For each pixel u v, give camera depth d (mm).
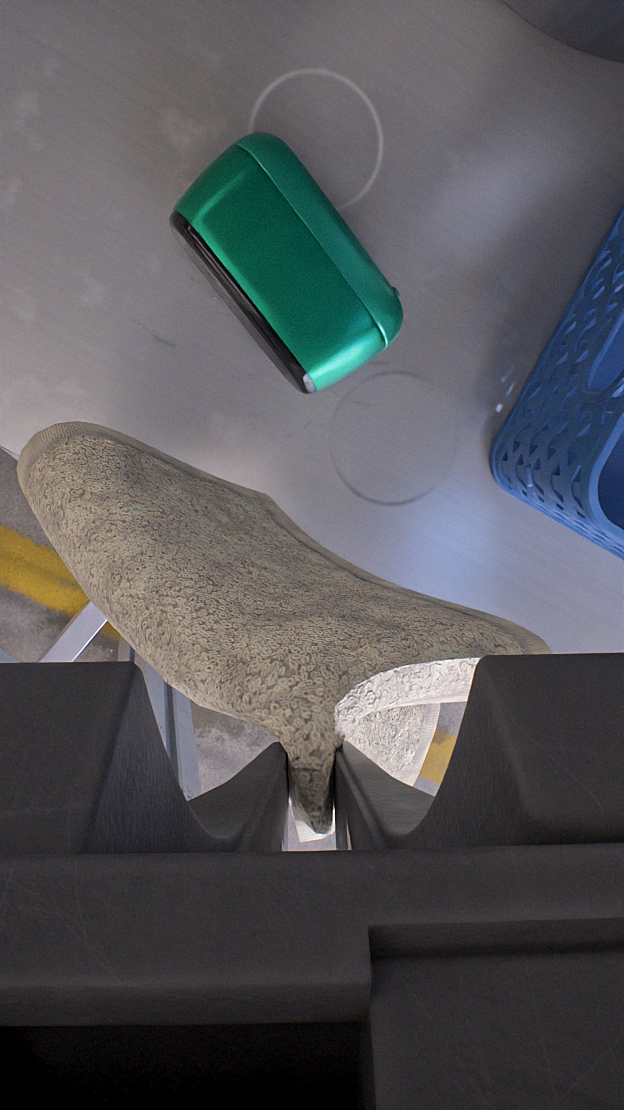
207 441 391
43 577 1269
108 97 354
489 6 378
